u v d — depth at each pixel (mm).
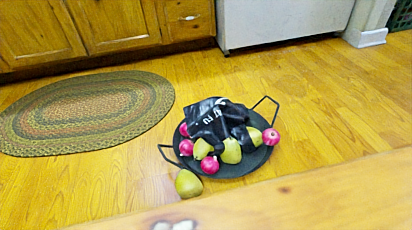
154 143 970
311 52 1406
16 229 745
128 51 1478
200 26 1373
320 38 1531
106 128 1051
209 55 1485
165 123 1053
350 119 972
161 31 1365
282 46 1493
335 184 274
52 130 1073
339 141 893
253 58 1411
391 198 256
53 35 1249
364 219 242
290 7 1280
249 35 1340
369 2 1264
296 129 958
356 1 1344
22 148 1002
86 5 1189
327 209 253
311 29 1395
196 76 1317
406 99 1032
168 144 959
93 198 804
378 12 1284
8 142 1039
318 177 282
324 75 1220
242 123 922
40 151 980
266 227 245
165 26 1351
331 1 1305
